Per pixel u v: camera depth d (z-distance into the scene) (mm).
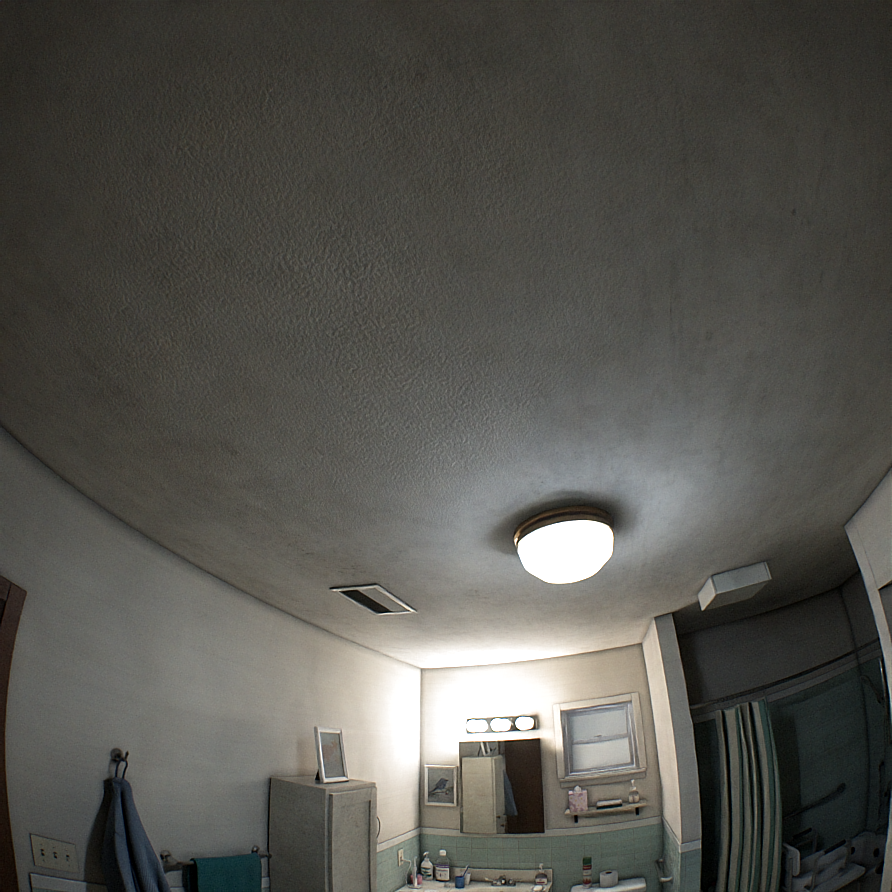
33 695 578
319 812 1161
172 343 560
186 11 192
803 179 339
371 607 1608
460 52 287
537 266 491
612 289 513
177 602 1194
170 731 978
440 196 418
